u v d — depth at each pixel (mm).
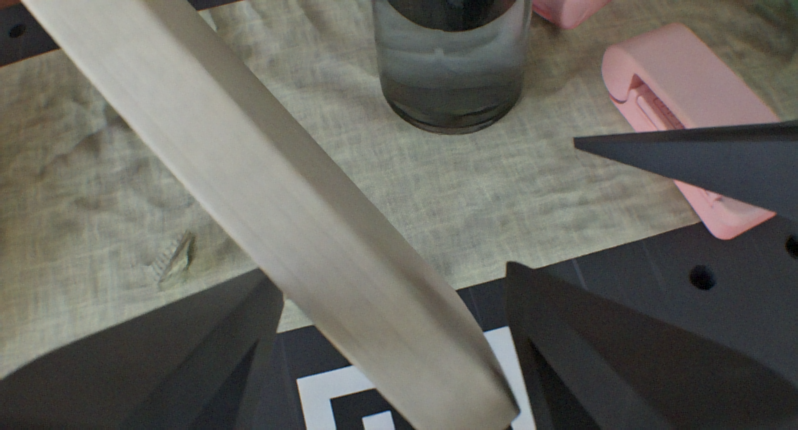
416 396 121
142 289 326
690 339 97
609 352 95
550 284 126
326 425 292
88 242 340
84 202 351
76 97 387
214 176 116
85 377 85
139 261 331
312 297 118
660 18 392
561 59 380
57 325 319
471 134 358
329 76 382
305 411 295
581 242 326
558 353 112
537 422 125
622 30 389
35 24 422
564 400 120
